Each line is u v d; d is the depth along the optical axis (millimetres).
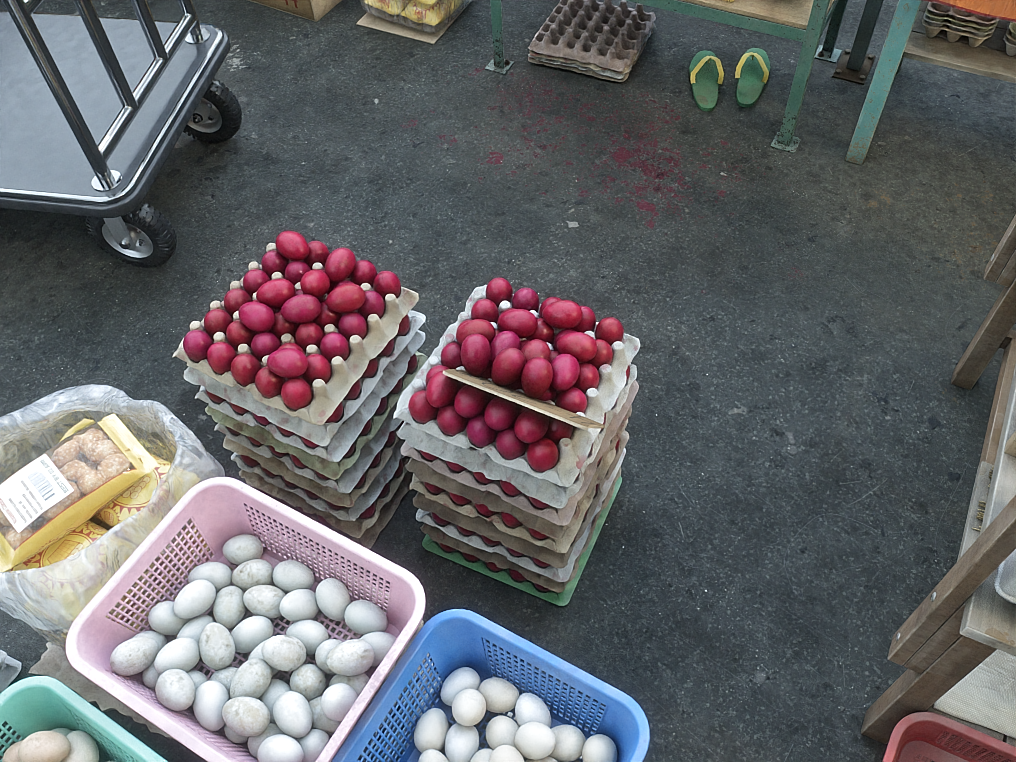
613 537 1698
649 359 1943
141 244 2092
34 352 2012
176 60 2151
